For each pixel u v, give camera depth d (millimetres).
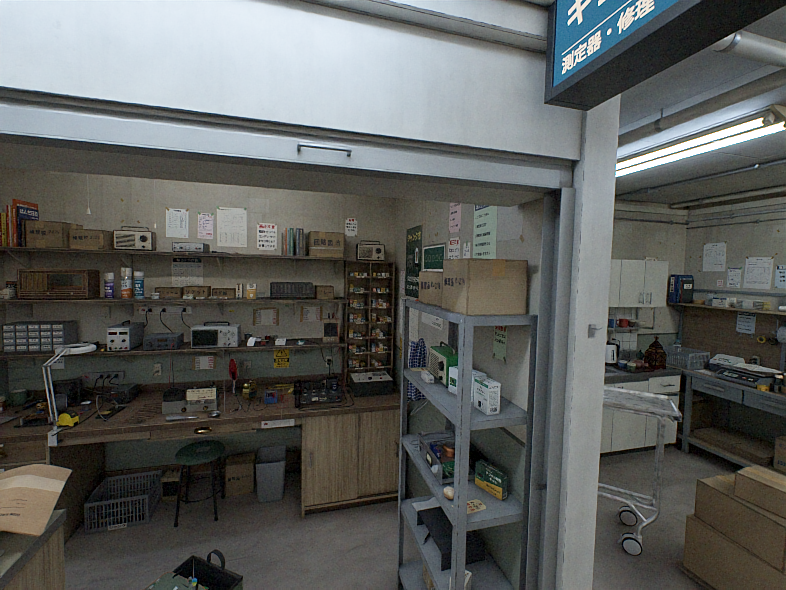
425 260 2390
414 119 919
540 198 1281
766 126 1745
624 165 2384
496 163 1009
